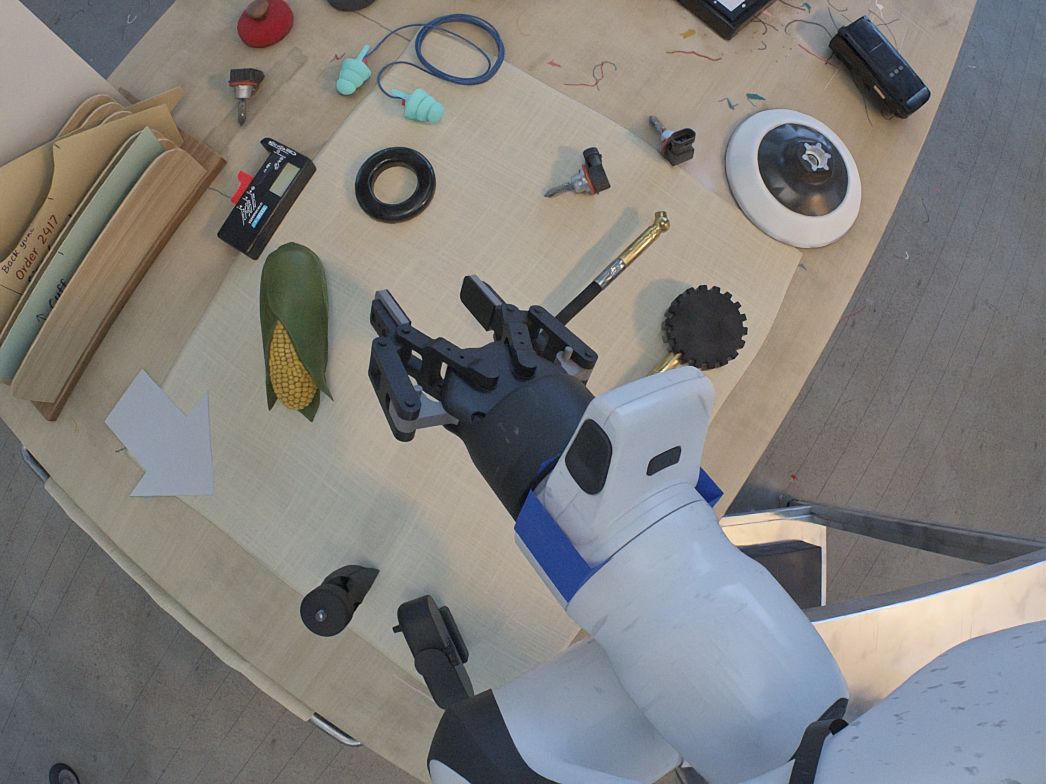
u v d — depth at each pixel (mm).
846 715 507
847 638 517
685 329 526
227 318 556
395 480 539
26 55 423
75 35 1585
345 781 1327
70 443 540
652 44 593
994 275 1497
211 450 541
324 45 592
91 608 1372
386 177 573
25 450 630
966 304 1485
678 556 263
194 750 1328
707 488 316
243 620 522
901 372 1461
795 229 554
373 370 366
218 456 540
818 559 1160
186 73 590
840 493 1423
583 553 274
